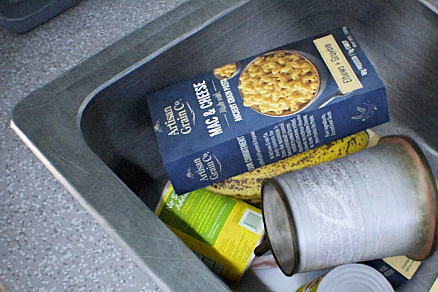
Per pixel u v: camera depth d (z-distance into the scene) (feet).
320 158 2.343
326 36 2.420
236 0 2.495
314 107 2.215
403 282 2.486
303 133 2.264
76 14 2.428
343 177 2.103
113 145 2.460
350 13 2.845
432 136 2.900
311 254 2.075
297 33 2.850
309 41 2.419
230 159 2.255
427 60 2.703
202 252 2.374
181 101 2.352
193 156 2.204
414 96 2.854
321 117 2.239
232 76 2.379
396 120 2.991
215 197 2.398
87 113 2.246
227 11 2.473
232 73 2.389
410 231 2.127
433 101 2.794
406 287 2.594
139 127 2.507
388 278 2.542
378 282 2.188
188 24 2.418
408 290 2.589
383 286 2.190
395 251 2.180
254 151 2.260
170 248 1.967
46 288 1.887
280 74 2.336
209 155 2.219
